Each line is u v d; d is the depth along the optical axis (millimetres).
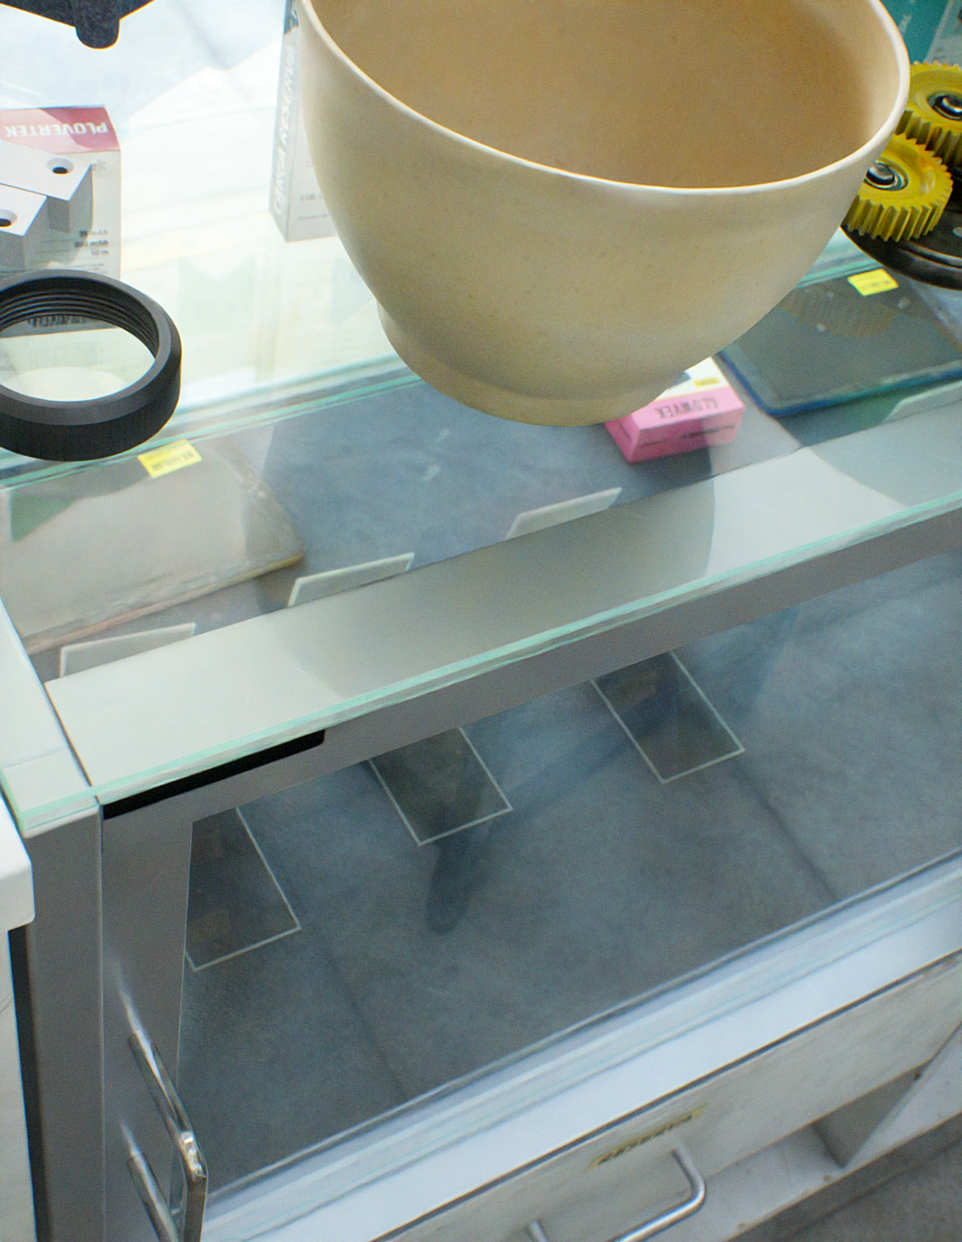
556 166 537
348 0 476
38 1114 507
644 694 1022
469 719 455
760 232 411
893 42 452
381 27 494
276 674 428
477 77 523
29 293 474
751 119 510
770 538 489
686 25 514
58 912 420
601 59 526
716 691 1033
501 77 526
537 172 387
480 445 1135
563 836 947
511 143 534
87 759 403
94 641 979
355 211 432
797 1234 1349
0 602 429
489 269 414
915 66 605
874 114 451
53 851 398
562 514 1068
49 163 512
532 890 921
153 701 417
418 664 438
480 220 404
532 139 535
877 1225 1364
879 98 452
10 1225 553
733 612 487
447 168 396
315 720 421
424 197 408
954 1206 1386
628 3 516
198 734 413
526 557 468
